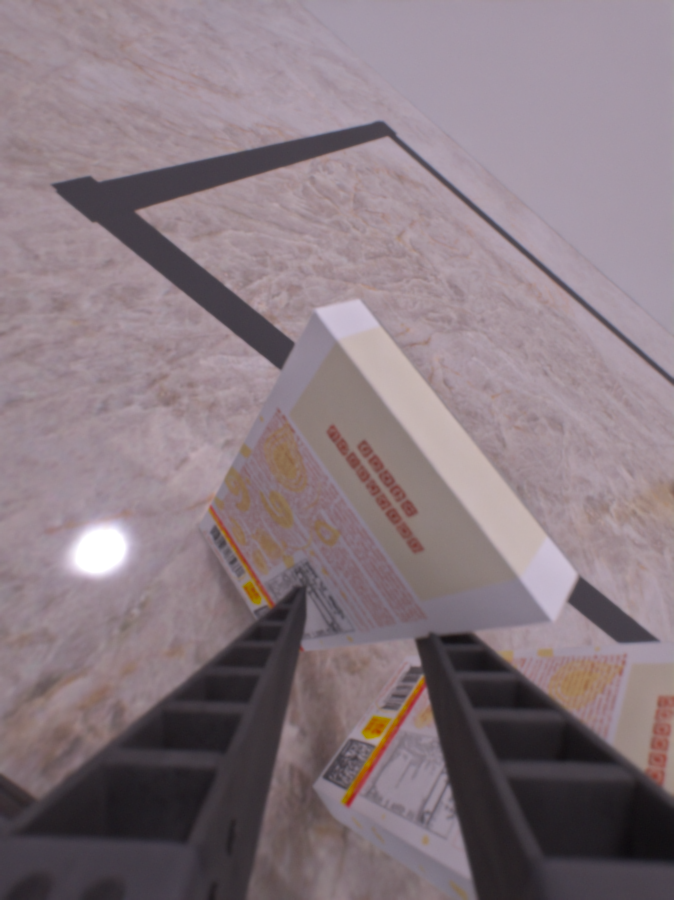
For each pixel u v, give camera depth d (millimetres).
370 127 624
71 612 171
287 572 151
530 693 76
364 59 788
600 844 55
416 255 483
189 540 207
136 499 205
